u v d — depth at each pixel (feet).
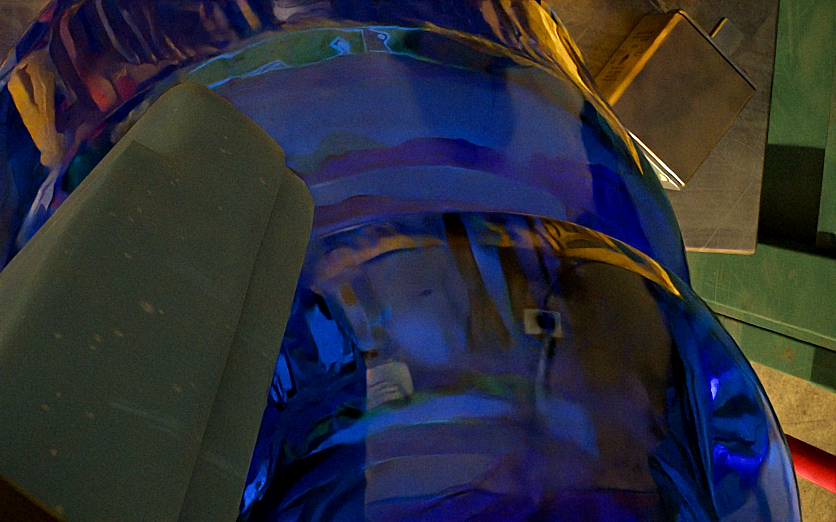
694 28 1.583
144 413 0.190
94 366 0.190
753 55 1.719
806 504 5.212
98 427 0.182
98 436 0.181
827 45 4.103
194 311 0.215
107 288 0.203
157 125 0.269
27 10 1.446
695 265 4.415
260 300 0.237
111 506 0.174
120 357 0.195
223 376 0.216
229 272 0.230
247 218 0.247
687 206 1.718
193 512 0.190
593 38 1.650
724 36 1.643
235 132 0.267
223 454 0.203
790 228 4.270
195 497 0.192
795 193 4.251
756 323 4.272
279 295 0.243
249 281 0.235
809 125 4.187
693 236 1.726
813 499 5.219
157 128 0.267
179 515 0.187
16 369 0.179
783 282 3.901
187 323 0.211
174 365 0.202
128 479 0.179
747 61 1.718
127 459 0.182
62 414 0.179
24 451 0.169
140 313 0.205
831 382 3.854
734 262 4.176
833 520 5.264
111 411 0.186
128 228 0.218
